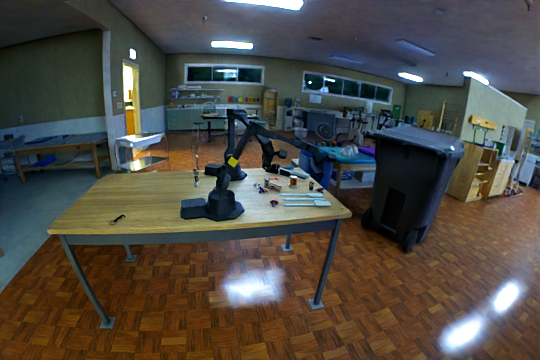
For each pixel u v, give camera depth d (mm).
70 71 2966
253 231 1018
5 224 1695
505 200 3277
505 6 1445
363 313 1293
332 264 1779
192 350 1015
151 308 1237
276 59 8063
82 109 3300
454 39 2954
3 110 2725
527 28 1606
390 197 2028
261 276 1629
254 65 7971
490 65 3501
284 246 1995
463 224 2397
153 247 1828
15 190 2519
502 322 999
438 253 1862
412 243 1847
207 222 930
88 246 1690
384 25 3323
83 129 3434
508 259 1637
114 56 3054
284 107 8773
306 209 1092
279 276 1638
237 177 1435
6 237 1510
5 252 1327
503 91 5145
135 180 1318
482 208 2886
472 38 2623
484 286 1362
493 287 1329
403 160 1784
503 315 1049
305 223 1073
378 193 2085
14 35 2038
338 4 2847
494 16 1736
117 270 1496
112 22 2726
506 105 3185
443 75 5983
